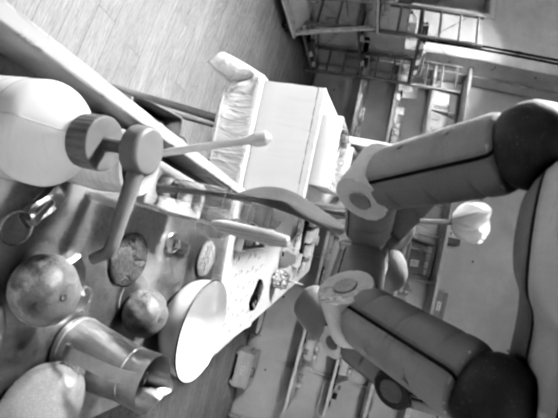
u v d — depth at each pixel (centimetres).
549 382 5.8
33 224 34.3
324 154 108.2
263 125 110.0
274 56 312.7
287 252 176.3
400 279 14.3
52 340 41.0
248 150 110.1
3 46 26.4
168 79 175.4
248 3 239.1
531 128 6.3
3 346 34.1
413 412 373.3
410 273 389.4
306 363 406.1
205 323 79.9
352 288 10.5
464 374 6.7
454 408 6.6
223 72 107.2
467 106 381.6
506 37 373.5
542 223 5.5
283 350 413.9
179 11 168.9
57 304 33.7
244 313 141.0
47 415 32.5
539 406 5.7
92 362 35.5
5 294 33.6
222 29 214.5
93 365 35.3
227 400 392.6
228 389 388.1
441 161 8.1
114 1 127.5
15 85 20.2
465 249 394.9
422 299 394.5
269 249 158.0
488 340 371.9
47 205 35.9
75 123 20.1
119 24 133.6
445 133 8.2
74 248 42.6
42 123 19.8
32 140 19.7
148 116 42.1
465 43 292.5
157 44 160.0
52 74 30.8
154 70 163.0
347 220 12.6
